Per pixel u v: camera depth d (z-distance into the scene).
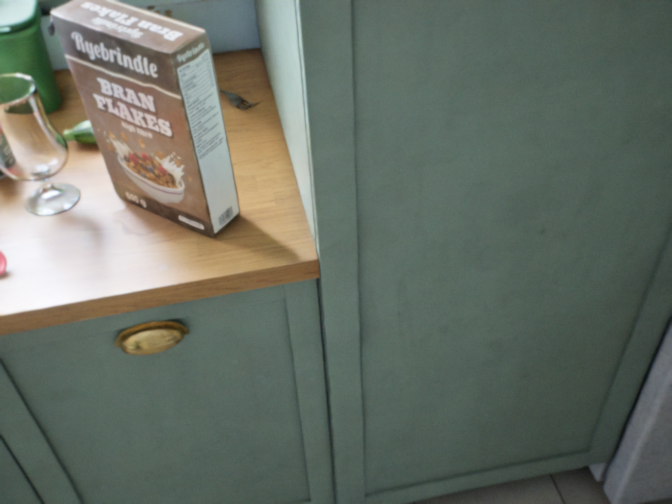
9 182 1.125
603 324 1.241
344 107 0.820
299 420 1.285
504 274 1.097
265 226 1.032
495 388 1.312
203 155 0.925
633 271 1.157
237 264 0.976
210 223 0.992
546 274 1.118
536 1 0.792
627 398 1.411
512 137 0.915
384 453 1.386
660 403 1.347
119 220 1.052
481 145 0.913
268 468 1.370
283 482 1.416
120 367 1.085
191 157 0.916
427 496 1.523
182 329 1.042
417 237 1.002
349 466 1.375
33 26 1.154
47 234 1.035
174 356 1.095
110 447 1.214
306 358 1.156
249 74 1.347
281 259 0.980
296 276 0.993
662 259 1.139
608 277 1.155
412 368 1.216
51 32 1.200
